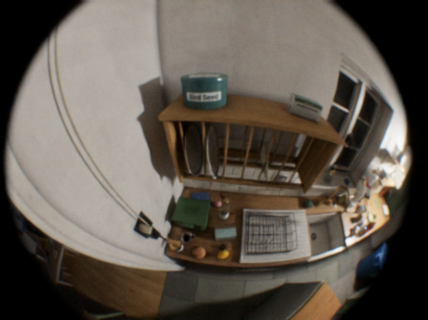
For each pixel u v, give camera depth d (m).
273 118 0.399
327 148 0.427
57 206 0.138
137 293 0.952
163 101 0.631
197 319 0.763
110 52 0.211
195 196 1.091
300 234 0.782
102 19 0.098
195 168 0.681
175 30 0.368
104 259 0.247
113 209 0.352
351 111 0.530
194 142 0.688
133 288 0.997
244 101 0.503
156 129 0.615
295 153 0.735
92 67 0.178
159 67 0.505
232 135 0.745
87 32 0.089
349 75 0.357
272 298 0.854
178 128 0.552
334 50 0.231
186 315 0.805
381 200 0.635
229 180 0.672
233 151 0.787
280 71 0.441
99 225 0.277
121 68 0.287
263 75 0.478
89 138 0.245
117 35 0.194
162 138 0.693
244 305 0.899
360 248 0.819
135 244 0.459
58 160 0.151
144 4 0.184
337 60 0.262
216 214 0.991
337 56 0.246
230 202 1.062
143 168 0.541
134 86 0.383
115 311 0.571
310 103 0.373
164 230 0.792
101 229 0.282
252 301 0.928
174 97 0.630
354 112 0.508
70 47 0.073
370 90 0.293
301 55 0.346
